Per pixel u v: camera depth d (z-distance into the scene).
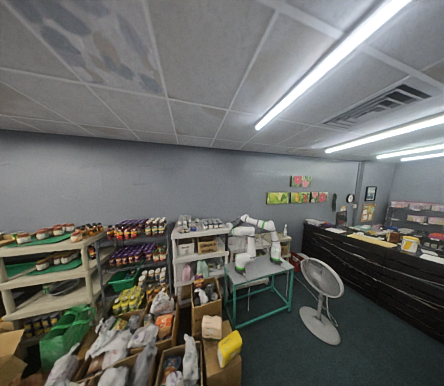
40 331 1.197
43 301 1.225
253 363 1.134
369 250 1.748
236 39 0.551
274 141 1.745
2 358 0.844
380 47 0.587
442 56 0.630
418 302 1.381
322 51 0.601
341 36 0.541
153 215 1.863
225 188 2.131
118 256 1.412
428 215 2.903
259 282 1.997
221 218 2.182
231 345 0.906
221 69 0.689
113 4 0.443
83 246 1.174
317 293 1.884
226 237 1.606
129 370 0.934
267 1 0.438
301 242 2.816
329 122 1.239
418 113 1.112
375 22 0.462
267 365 1.121
